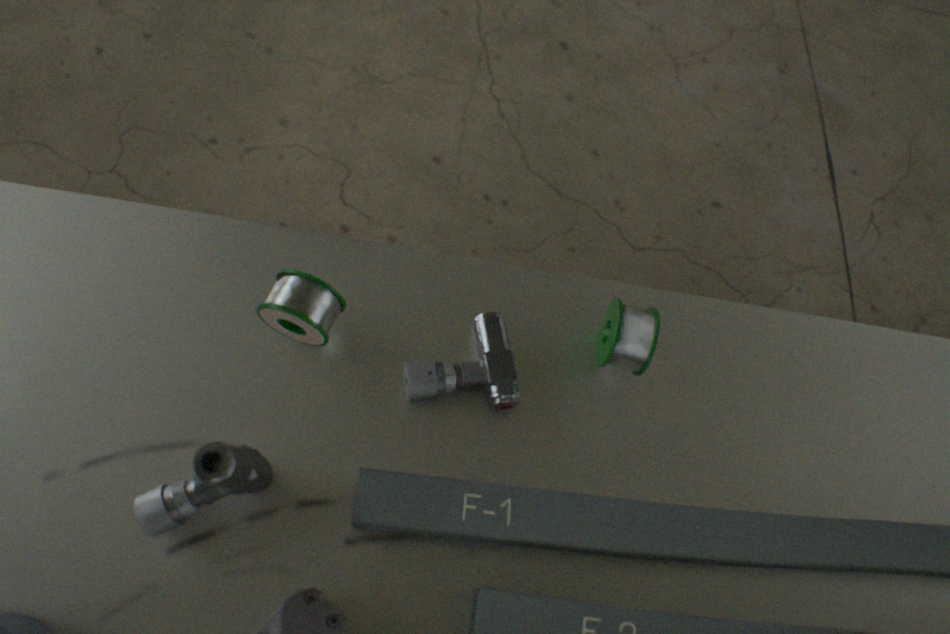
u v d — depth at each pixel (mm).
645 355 563
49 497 488
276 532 506
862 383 642
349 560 505
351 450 541
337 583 497
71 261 573
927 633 544
